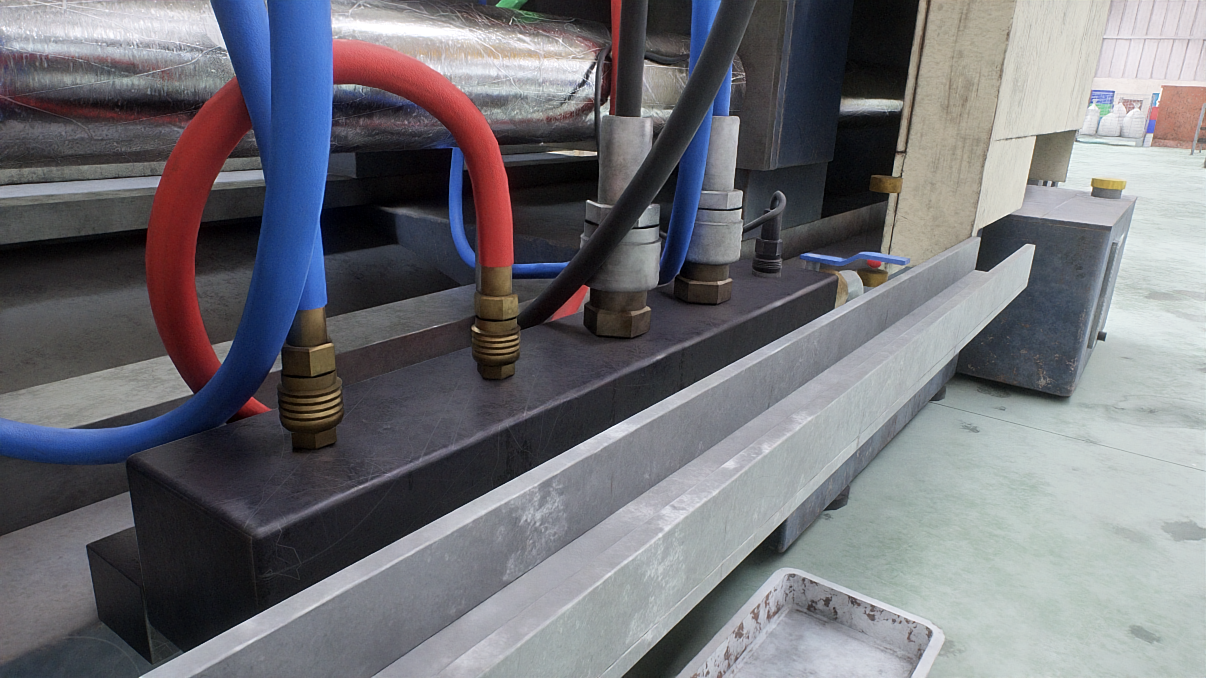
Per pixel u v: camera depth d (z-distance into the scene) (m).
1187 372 2.151
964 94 0.941
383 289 1.341
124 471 0.475
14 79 0.388
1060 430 1.726
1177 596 1.158
